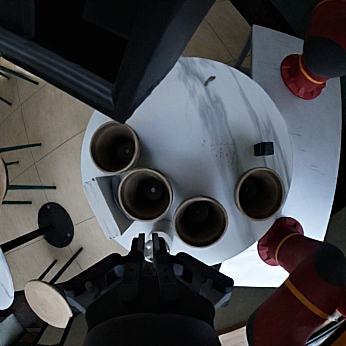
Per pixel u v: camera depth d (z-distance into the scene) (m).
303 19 0.825
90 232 1.234
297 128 0.566
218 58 1.113
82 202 1.230
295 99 0.561
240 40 1.091
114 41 0.121
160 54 0.081
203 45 1.117
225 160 0.436
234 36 1.093
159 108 0.444
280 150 0.423
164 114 0.444
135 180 0.397
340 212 0.975
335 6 0.198
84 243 1.243
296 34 0.973
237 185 0.343
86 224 1.235
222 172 0.438
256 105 0.424
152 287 0.110
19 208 1.293
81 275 0.112
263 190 0.401
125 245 0.465
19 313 1.384
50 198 1.255
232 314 0.726
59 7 0.087
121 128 0.379
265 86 0.570
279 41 0.553
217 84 0.430
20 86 1.255
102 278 0.121
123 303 0.088
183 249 0.453
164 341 0.050
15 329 1.300
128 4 0.104
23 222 1.295
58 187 1.244
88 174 0.466
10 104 1.257
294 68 0.509
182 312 0.089
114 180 0.419
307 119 0.560
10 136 1.278
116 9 0.108
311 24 0.253
